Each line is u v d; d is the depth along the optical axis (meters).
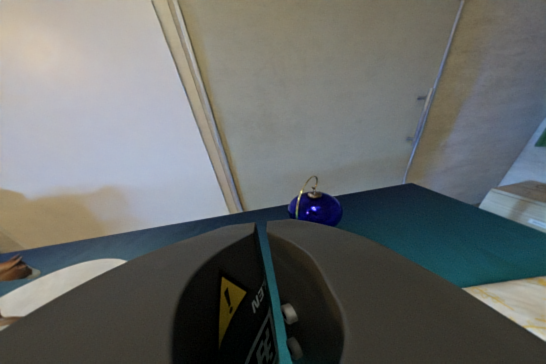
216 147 0.865
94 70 0.618
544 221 1.100
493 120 1.144
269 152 0.889
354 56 0.742
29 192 0.779
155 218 0.980
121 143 0.754
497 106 1.091
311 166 0.985
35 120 0.656
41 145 0.699
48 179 0.768
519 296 0.242
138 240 0.451
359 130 0.929
